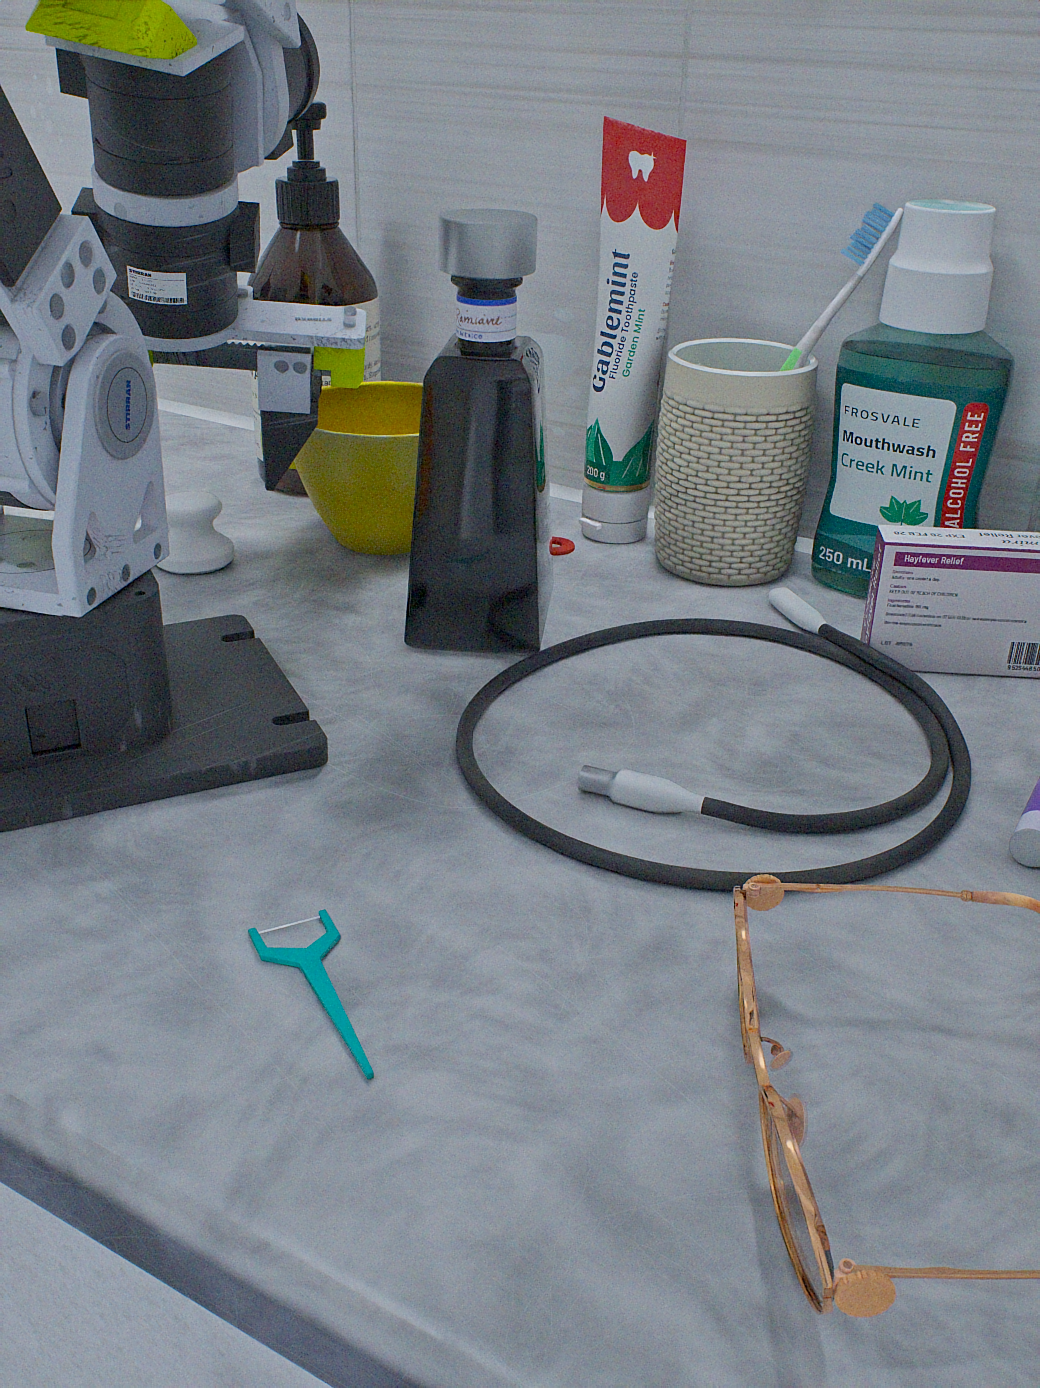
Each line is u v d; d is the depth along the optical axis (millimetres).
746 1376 284
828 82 619
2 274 402
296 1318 308
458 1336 292
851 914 429
